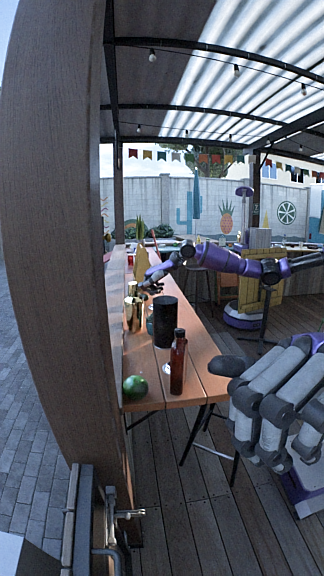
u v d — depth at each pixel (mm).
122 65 1504
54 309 353
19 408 1716
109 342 501
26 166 284
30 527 801
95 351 383
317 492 801
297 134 2826
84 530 286
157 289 1376
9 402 1764
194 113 2581
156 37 1165
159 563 690
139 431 1594
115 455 475
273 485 1076
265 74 1546
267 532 790
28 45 218
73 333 369
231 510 965
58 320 359
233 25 963
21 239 315
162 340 962
